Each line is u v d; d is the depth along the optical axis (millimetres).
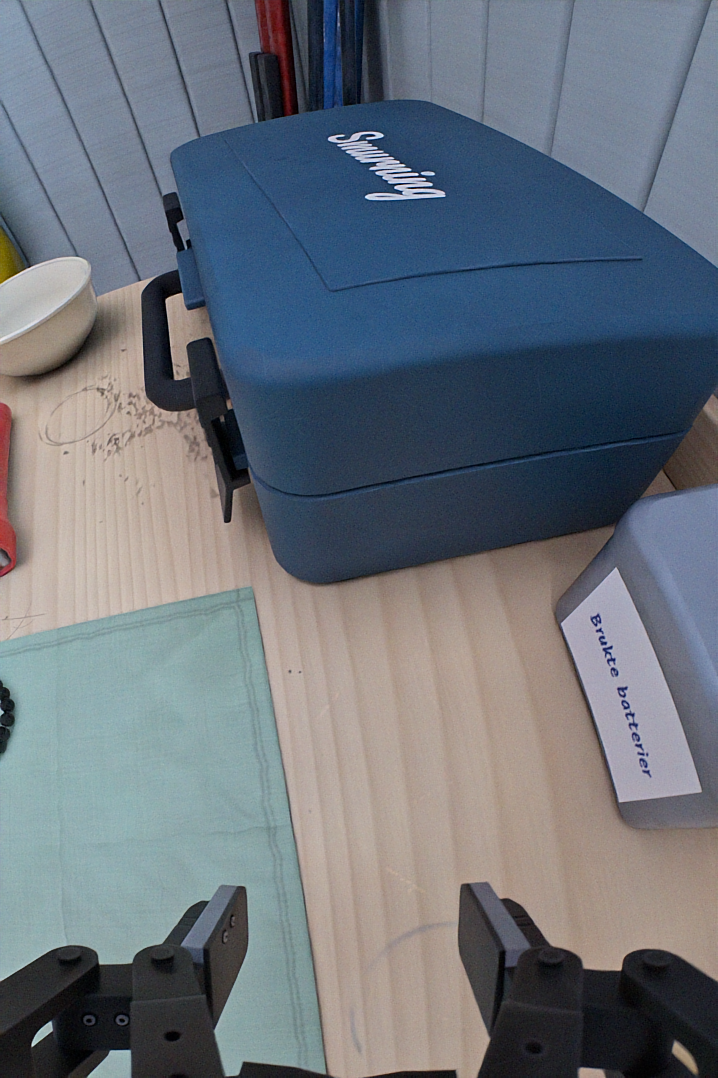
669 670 113
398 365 113
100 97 499
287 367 118
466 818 169
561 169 140
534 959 65
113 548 268
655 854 138
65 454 314
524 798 165
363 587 220
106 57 444
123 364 343
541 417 129
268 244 149
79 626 251
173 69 472
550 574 196
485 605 200
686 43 80
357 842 177
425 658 199
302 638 218
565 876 148
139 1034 54
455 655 196
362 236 137
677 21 77
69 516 288
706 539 109
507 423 132
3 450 311
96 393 335
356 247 134
